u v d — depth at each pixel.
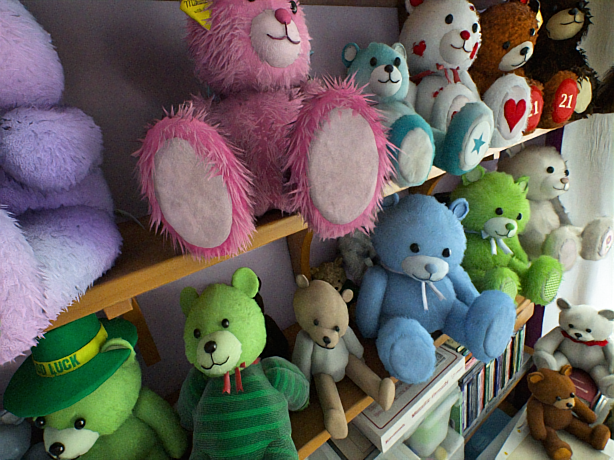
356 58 0.407
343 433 0.378
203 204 0.210
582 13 0.544
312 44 0.526
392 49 0.395
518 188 0.554
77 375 0.288
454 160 0.322
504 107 0.409
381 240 0.466
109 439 0.339
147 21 0.392
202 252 0.230
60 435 0.285
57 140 0.171
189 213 0.213
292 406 0.399
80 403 0.291
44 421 0.288
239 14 0.243
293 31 0.253
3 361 0.143
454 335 0.484
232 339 0.337
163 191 0.208
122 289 0.234
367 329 0.509
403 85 0.390
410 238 0.432
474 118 0.301
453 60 0.443
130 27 0.384
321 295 0.413
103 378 0.288
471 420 0.653
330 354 0.439
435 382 0.479
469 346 0.447
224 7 0.244
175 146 0.196
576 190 0.721
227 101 0.291
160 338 0.478
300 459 0.381
